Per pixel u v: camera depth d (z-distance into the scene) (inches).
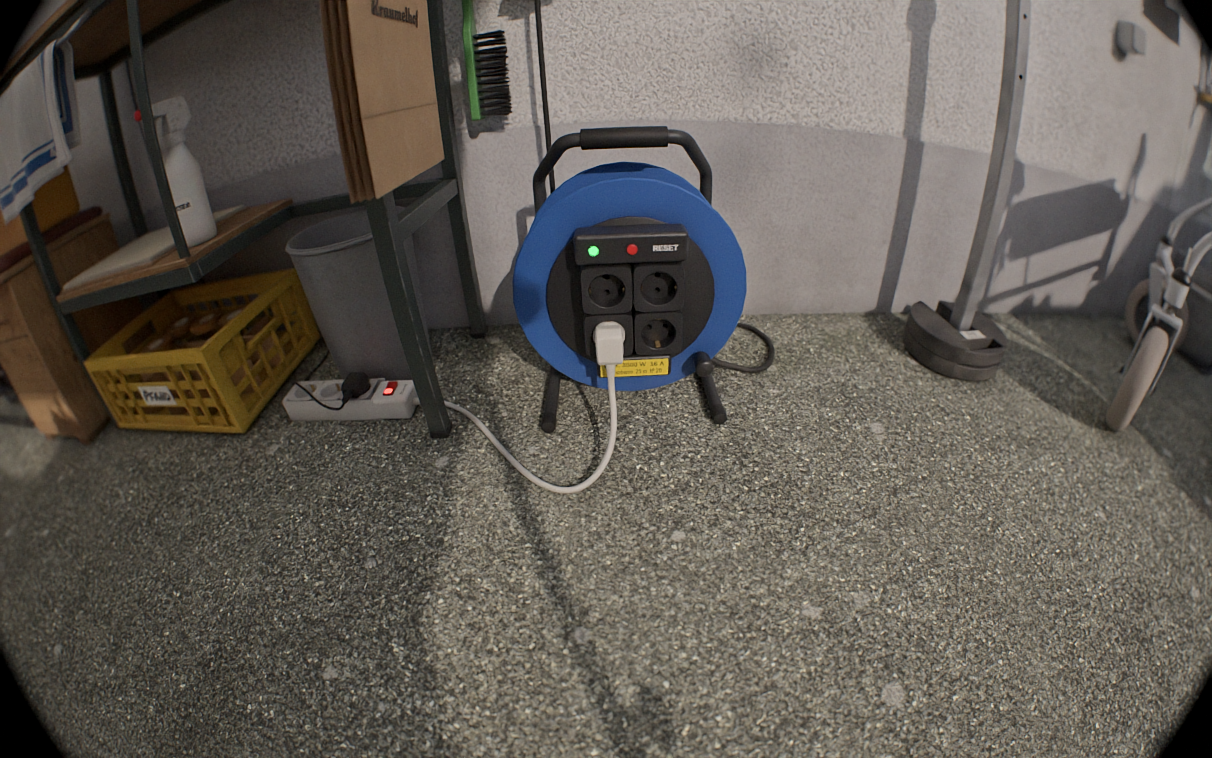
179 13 17.74
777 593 16.25
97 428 23.76
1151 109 21.84
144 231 26.69
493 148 27.72
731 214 30.56
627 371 22.23
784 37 24.12
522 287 21.62
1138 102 21.90
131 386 22.24
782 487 20.79
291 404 25.09
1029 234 30.45
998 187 21.85
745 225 30.99
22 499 16.67
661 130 19.48
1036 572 14.47
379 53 12.88
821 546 17.84
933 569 15.95
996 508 17.89
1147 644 9.34
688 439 23.91
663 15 23.61
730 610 15.86
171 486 20.37
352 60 11.80
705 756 11.34
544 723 12.51
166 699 10.38
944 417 23.85
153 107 14.69
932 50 23.52
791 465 21.91
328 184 28.12
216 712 10.73
